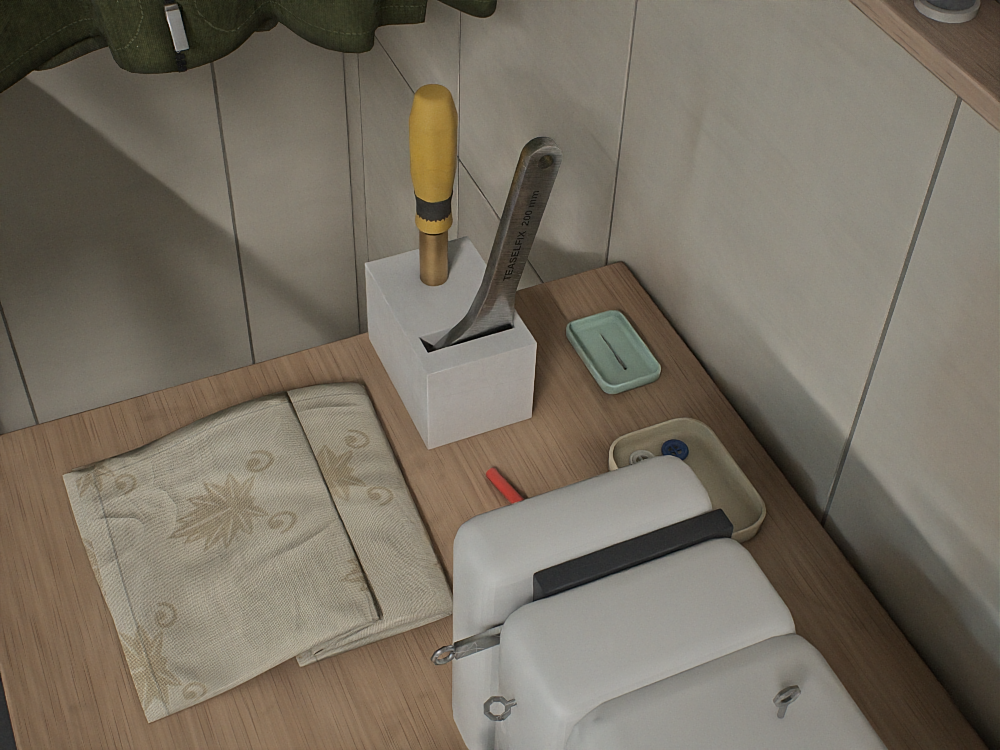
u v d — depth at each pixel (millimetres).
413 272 921
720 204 898
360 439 892
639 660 462
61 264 1702
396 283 913
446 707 774
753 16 800
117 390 1882
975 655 769
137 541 845
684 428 917
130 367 1864
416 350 869
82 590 822
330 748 754
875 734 451
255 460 870
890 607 840
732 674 459
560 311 1003
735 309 919
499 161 1262
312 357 963
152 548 841
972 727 774
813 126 774
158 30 916
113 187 1657
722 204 896
